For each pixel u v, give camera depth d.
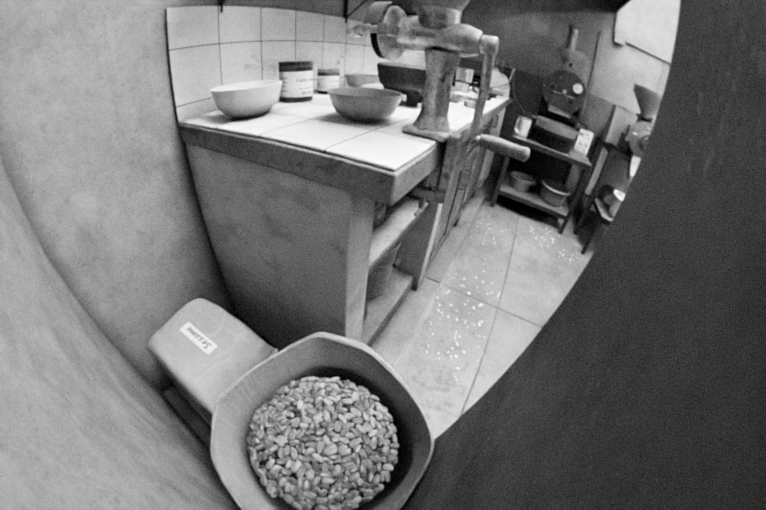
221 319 0.696
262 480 0.369
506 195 2.003
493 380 0.981
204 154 0.605
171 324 0.658
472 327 1.194
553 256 1.653
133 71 0.428
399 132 0.503
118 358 0.537
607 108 1.692
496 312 1.272
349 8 0.905
